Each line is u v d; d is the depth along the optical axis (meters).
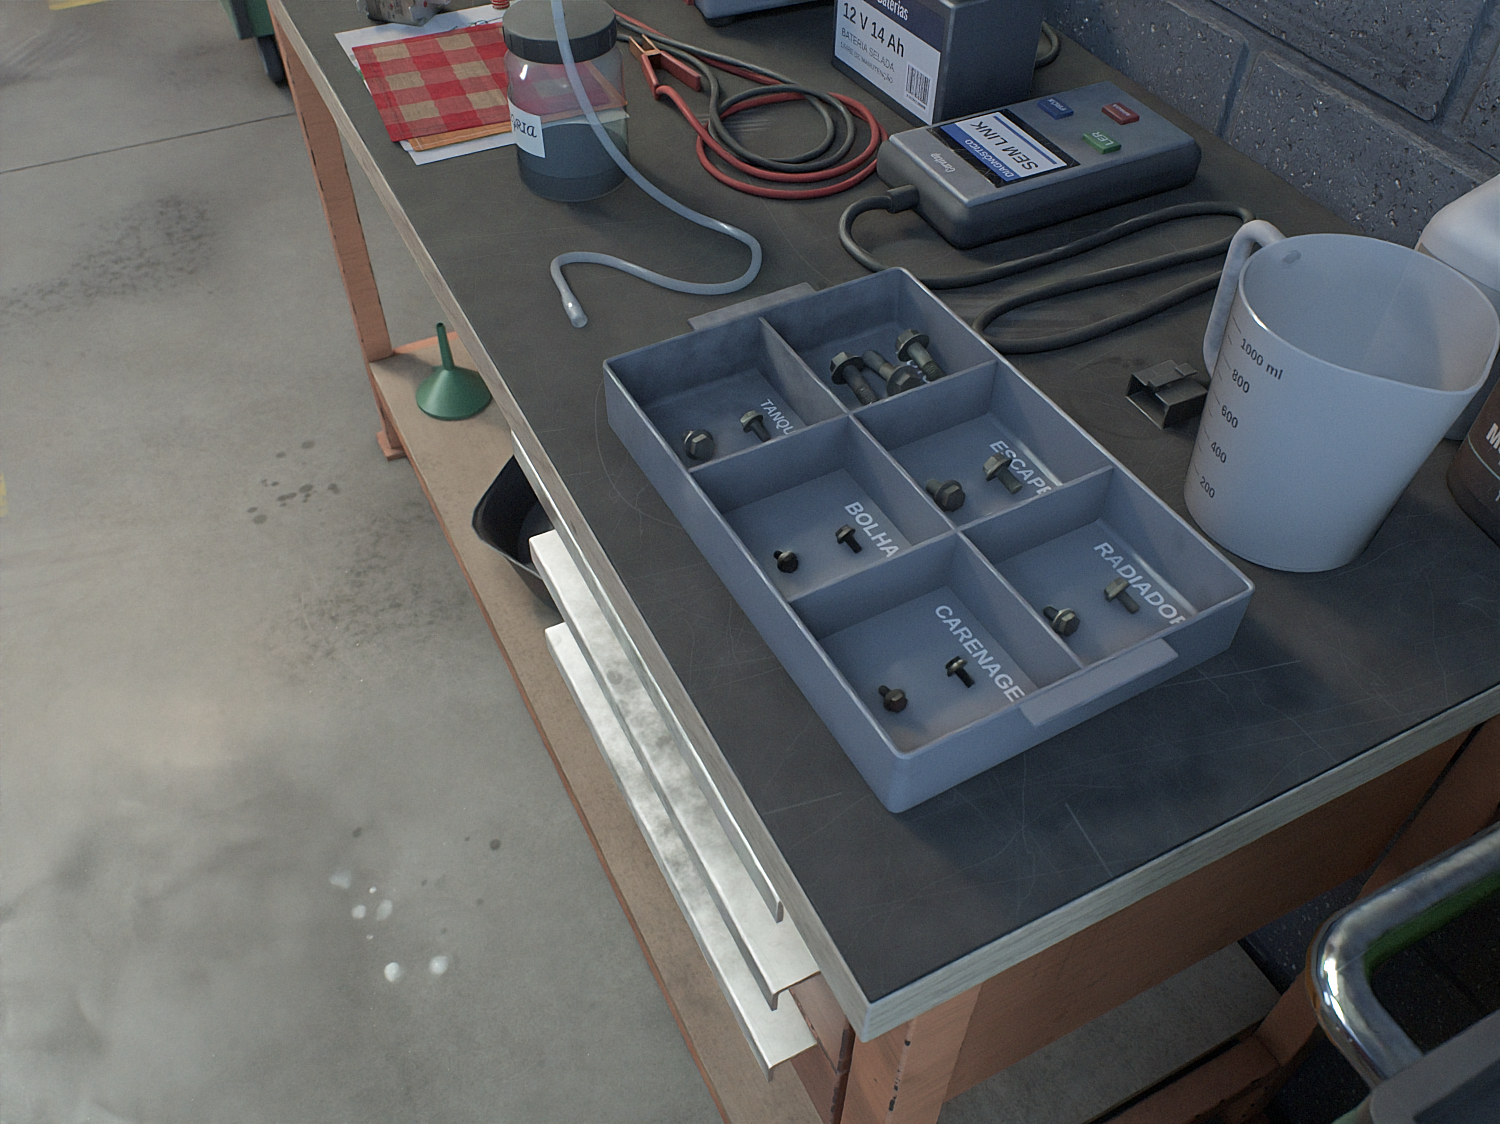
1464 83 0.786
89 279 2.347
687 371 0.722
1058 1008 0.834
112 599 1.807
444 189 0.891
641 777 0.906
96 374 2.156
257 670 1.723
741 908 0.723
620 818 1.354
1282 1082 1.257
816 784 0.555
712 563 0.637
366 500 1.955
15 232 2.450
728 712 0.581
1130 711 0.585
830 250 0.845
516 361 0.758
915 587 0.619
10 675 1.711
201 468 1.999
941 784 0.544
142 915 1.473
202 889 1.497
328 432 2.063
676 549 0.652
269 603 1.807
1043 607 0.623
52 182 2.578
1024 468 0.693
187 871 1.513
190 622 1.780
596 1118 1.323
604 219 0.867
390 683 1.711
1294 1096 1.313
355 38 1.050
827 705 0.562
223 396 2.121
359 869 1.518
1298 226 0.875
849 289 0.745
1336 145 0.881
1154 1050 1.191
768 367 0.734
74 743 1.637
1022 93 0.956
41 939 1.451
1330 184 0.896
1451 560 0.656
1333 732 0.579
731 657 0.603
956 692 0.586
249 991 1.412
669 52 1.038
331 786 1.598
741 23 1.084
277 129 2.743
